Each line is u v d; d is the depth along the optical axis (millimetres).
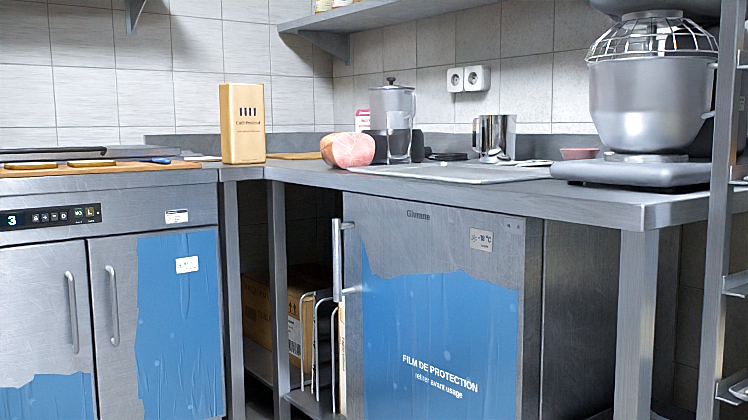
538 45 1867
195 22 2375
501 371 1223
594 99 1141
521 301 1168
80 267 1561
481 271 1244
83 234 1562
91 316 1603
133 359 1662
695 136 1114
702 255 1531
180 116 2376
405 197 1320
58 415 1564
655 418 1367
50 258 1519
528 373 1194
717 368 961
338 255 1563
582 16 1741
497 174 1428
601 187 1135
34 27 2061
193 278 1738
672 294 1486
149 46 2284
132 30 2238
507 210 1097
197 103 2411
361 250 1572
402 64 2376
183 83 2371
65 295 1547
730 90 905
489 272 1227
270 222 1881
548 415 1242
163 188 1670
